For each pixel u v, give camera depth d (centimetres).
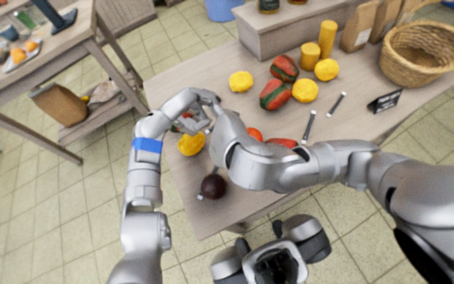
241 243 108.0
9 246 129.6
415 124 123.5
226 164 28.7
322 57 63.6
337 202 111.3
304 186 25.8
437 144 113.9
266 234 110.5
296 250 40.1
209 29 211.5
